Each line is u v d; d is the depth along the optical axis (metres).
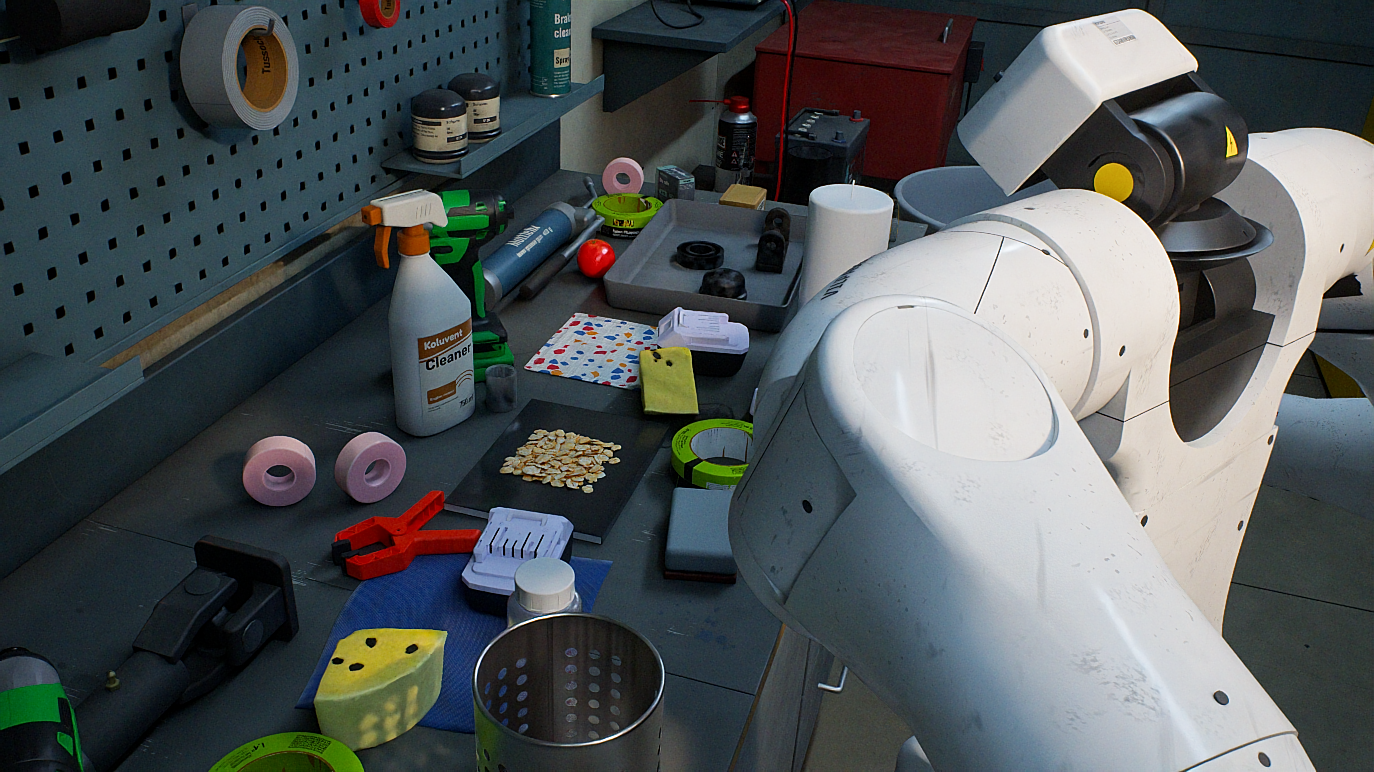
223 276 1.235
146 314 1.131
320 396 1.345
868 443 0.357
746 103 2.777
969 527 0.335
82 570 1.044
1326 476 0.892
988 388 0.388
